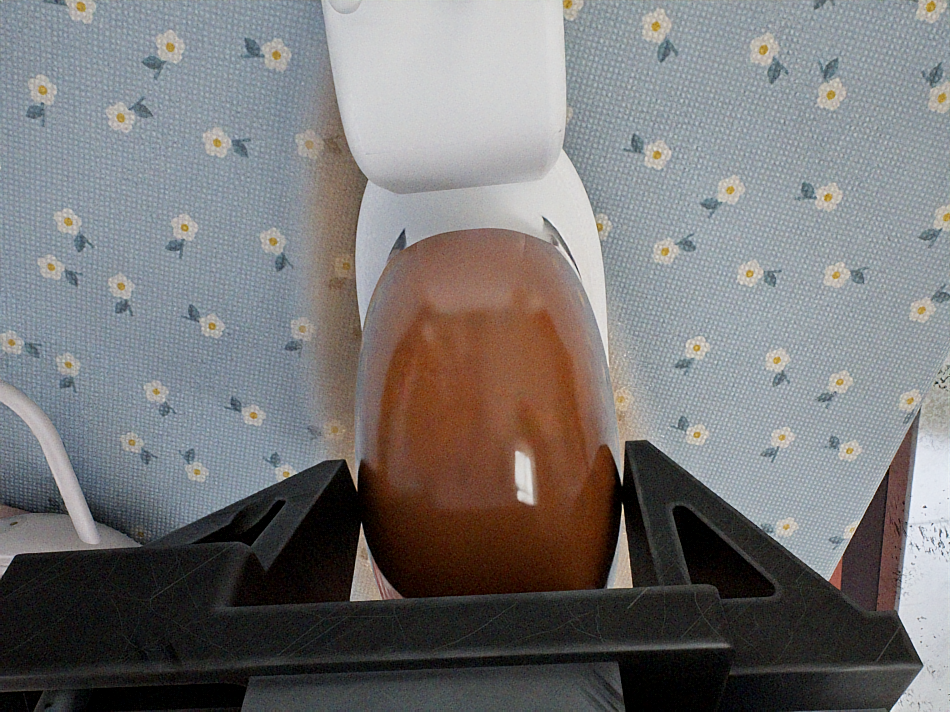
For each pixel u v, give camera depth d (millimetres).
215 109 184
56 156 188
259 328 206
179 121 185
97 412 217
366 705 69
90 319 206
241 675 72
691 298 202
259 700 70
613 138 185
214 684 80
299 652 71
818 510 229
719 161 187
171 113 184
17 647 75
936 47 177
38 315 206
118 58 179
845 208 192
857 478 224
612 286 201
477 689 69
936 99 181
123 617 77
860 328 205
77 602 79
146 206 193
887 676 89
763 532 106
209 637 74
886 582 308
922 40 176
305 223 195
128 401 216
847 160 187
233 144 187
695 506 111
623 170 189
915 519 285
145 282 201
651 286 201
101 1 174
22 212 194
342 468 126
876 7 173
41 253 198
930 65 178
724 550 106
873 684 91
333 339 208
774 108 182
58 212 194
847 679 90
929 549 290
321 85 181
